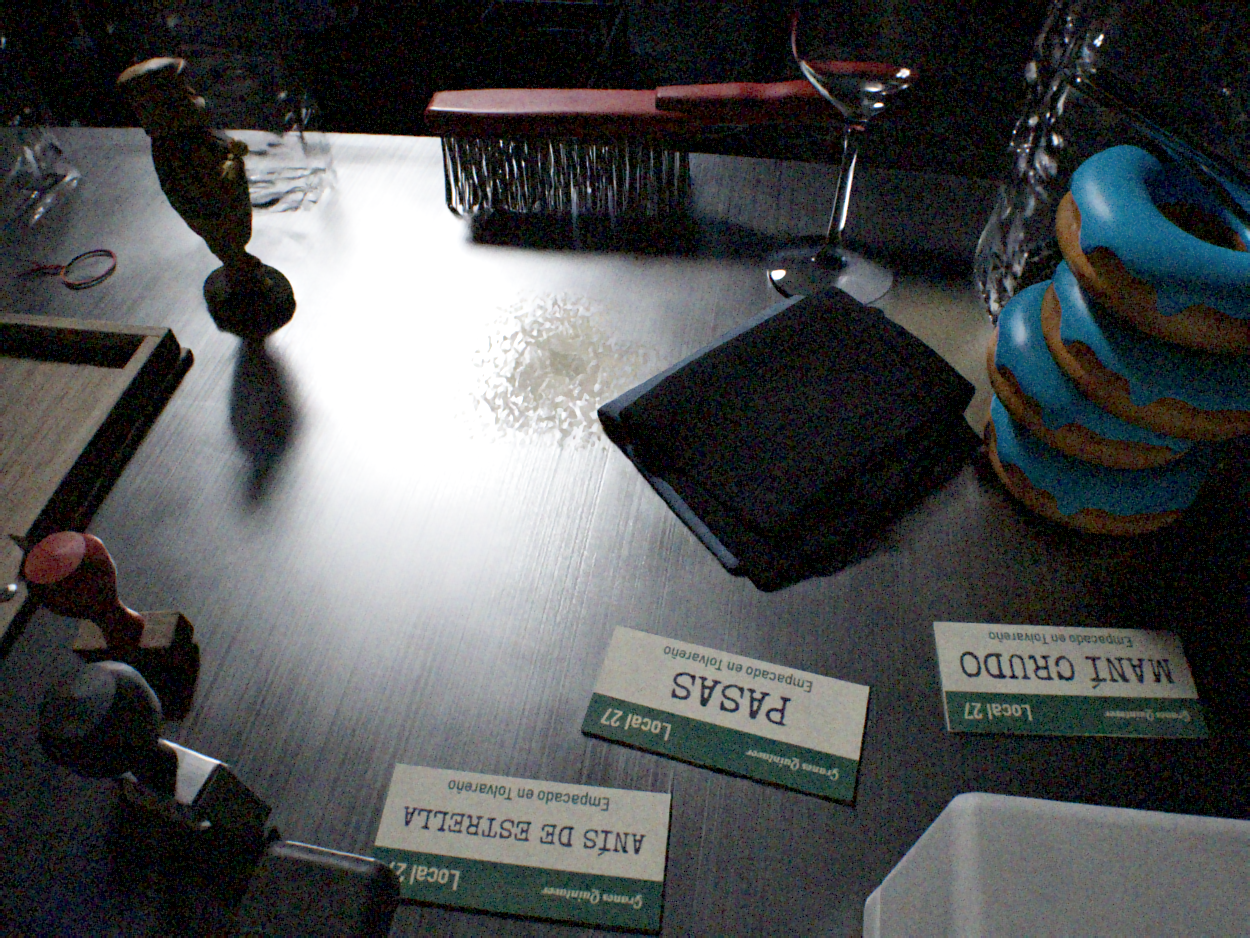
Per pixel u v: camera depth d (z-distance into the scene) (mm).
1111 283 281
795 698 322
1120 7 2700
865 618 344
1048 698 318
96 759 219
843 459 368
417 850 288
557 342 449
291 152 579
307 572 362
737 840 291
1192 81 2372
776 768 305
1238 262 262
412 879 282
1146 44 2523
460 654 337
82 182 567
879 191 533
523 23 1959
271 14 1568
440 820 295
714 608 348
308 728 318
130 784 264
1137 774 300
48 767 307
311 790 303
